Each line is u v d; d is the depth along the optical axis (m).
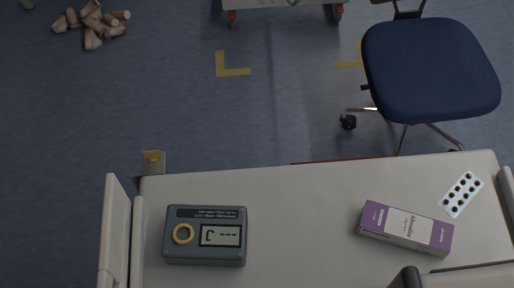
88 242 1.793
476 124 2.033
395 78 1.593
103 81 2.206
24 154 2.007
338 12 2.251
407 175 0.848
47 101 2.155
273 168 0.864
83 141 2.035
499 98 1.568
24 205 1.879
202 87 2.171
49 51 2.321
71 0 2.515
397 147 1.830
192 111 2.102
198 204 0.829
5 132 2.070
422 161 0.862
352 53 2.257
